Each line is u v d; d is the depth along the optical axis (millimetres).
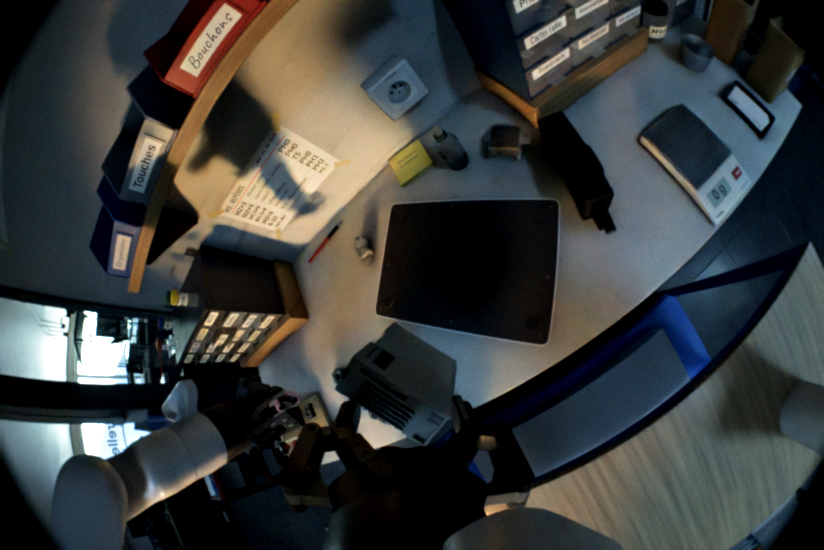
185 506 2059
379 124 442
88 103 133
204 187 357
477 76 424
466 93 457
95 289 325
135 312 437
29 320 663
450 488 108
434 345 421
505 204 374
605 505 240
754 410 147
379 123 440
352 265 534
